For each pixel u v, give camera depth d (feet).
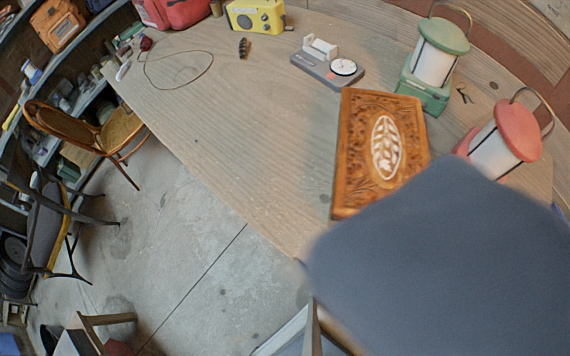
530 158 0.548
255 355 2.509
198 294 3.382
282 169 1.235
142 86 1.732
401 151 0.875
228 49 1.750
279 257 3.534
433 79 1.064
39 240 2.257
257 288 3.362
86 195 3.785
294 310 3.165
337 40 1.653
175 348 2.967
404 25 1.456
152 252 3.748
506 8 0.677
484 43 1.031
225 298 3.330
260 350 2.550
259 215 1.147
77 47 3.383
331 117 1.337
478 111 1.258
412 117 0.940
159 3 1.620
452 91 1.347
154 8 1.625
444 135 1.211
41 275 2.142
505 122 0.610
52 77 3.167
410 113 0.949
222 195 1.212
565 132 0.788
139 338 3.033
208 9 2.008
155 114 1.541
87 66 3.974
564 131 0.795
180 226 3.909
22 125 2.852
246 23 1.732
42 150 3.011
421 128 0.908
